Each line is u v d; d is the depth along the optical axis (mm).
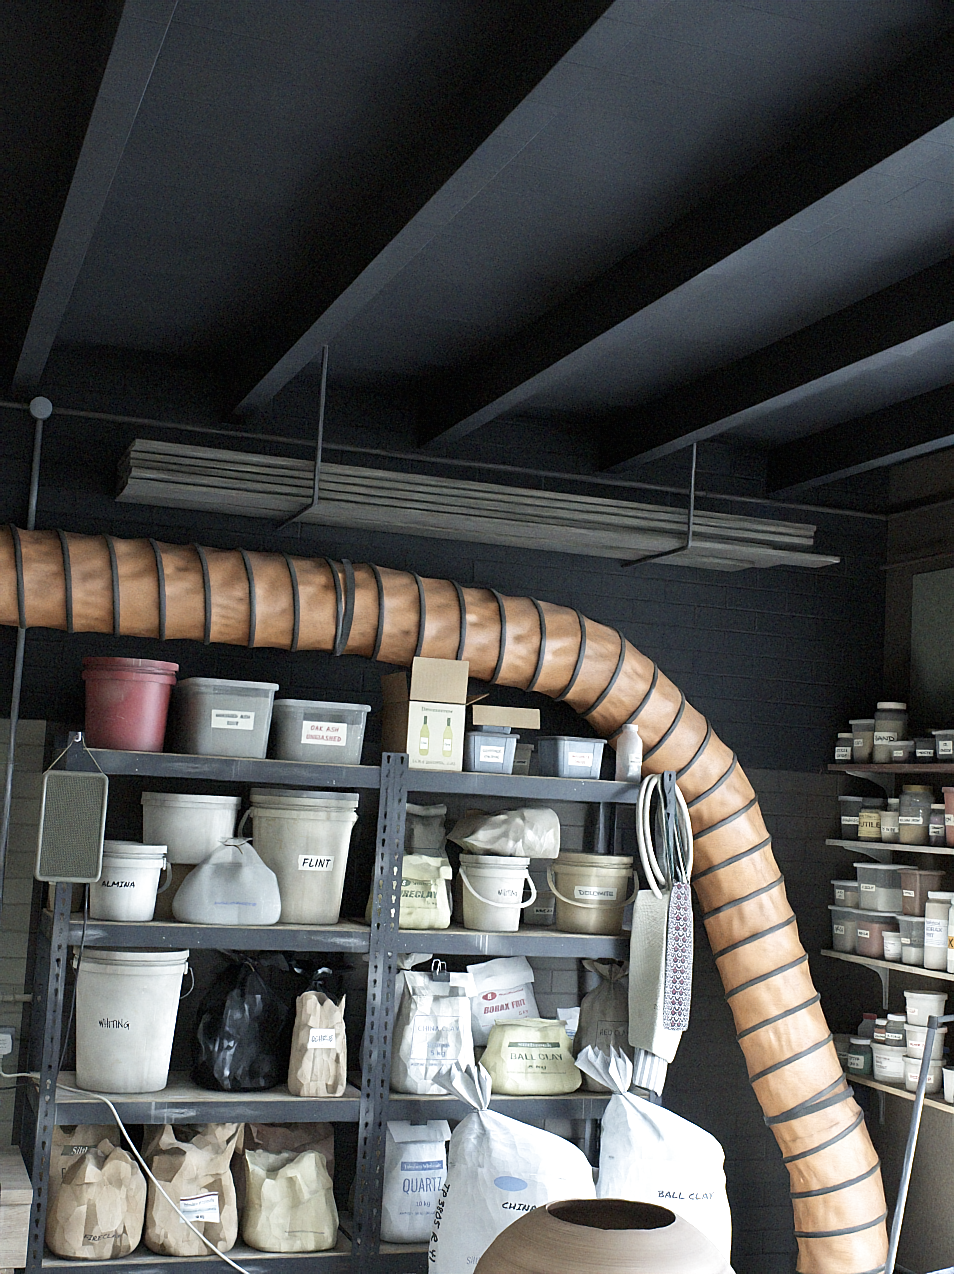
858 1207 4809
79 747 4256
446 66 2806
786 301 3973
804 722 5556
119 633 4536
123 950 4382
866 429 5013
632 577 5381
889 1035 5125
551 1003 5171
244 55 2807
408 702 4594
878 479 5731
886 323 3815
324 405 5072
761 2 2526
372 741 5040
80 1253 4174
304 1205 4381
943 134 2611
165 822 4501
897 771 5328
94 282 4129
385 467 5123
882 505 5728
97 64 2684
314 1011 4448
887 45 2642
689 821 4966
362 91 2924
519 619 4834
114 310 4364
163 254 3882
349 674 5032
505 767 4688
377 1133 4443
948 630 5331
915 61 2658
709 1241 3343
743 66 2744
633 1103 4531
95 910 4319
